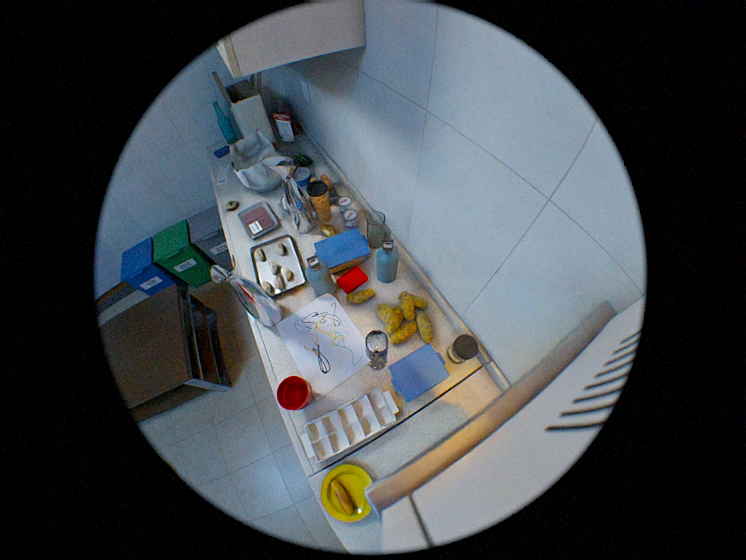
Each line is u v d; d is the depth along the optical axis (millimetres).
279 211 1058
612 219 253
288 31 418
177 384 1065
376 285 853
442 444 228
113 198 1239
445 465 218
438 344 741
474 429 233
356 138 817
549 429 146
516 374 587
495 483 128
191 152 1366
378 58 504
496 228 448
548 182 315
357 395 676
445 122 435
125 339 1164
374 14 429
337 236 896
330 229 946
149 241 1519
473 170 433
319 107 995
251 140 1106
